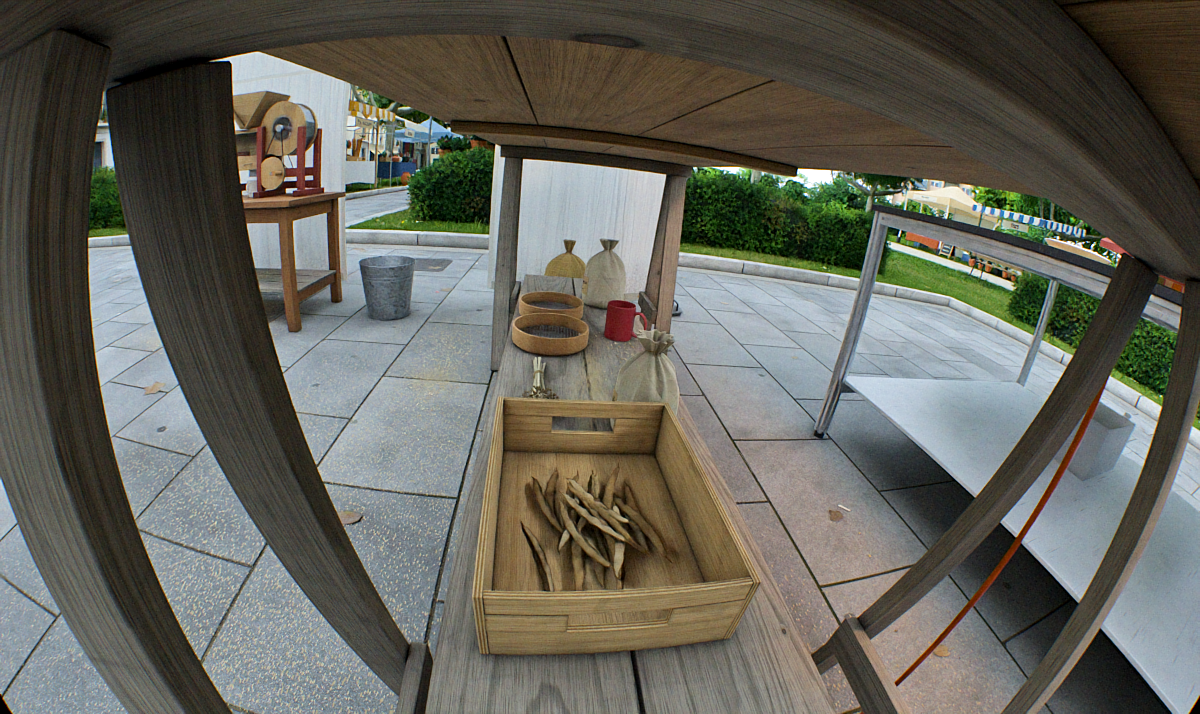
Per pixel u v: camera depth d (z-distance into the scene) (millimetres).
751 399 1647
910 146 340
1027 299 3889
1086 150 78
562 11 94
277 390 181
